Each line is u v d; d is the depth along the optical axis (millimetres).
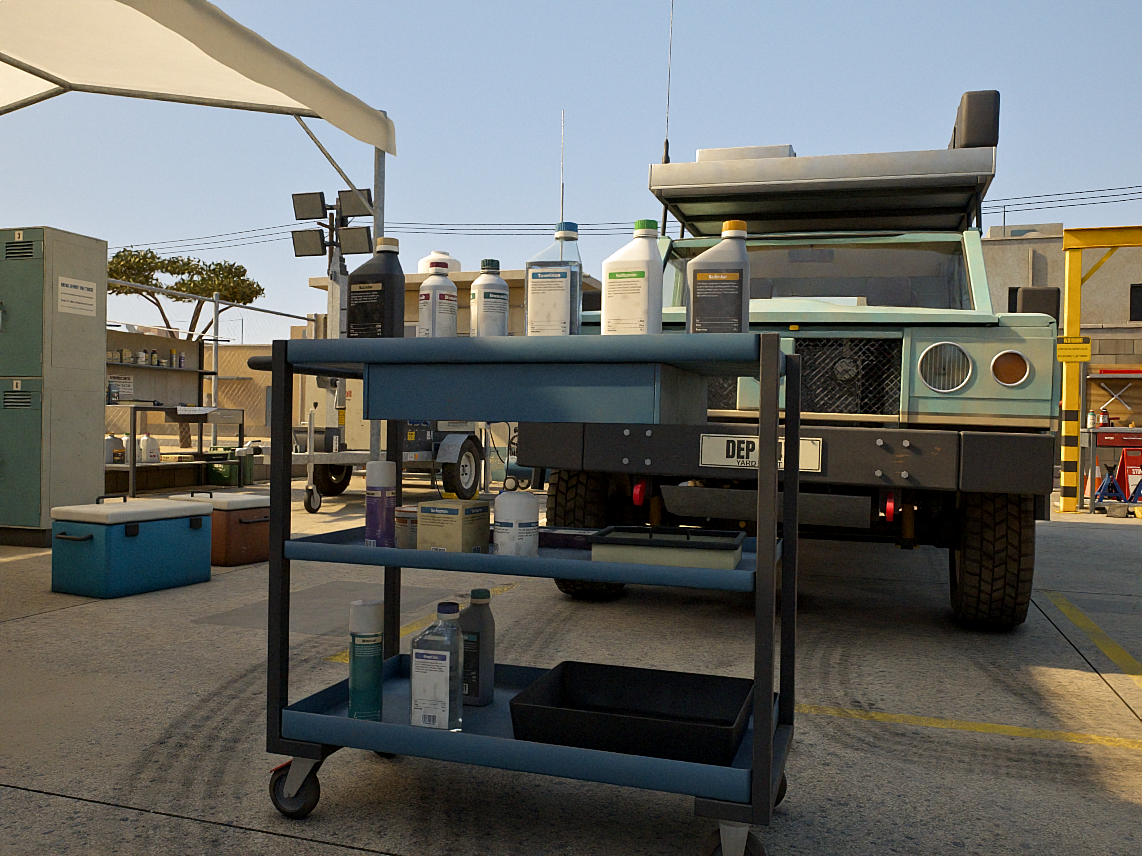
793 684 1857
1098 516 8541
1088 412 9267
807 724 2385
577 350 1542
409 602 3904
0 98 5974
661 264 1596
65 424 5427
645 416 1519
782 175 4954
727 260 1547
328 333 8164
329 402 8163
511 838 1700
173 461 9582
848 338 3140
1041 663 3059
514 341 1577
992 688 2750
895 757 2156
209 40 3814
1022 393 2971
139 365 9199
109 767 2010
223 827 1725
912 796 1928
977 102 4658
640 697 1900
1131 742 2290
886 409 3267
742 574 1460
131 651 3008
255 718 2356
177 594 3992
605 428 3305
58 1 4001
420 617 3609
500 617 3635
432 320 1687
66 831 1697
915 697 2644
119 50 4677
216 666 2844
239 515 4804
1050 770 2090
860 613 3839
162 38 4324
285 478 1728
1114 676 2911
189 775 1973
